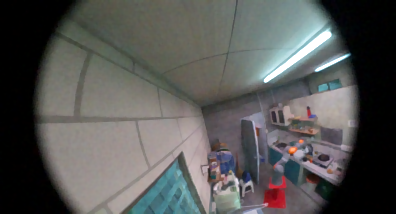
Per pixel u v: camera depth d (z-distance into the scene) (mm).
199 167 824
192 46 370
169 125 517
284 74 1115
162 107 490
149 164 254
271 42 343
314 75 1352
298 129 1143
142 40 240
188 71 614
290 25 170
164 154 368
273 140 2060
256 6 141
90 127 101
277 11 130
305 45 257
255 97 2361
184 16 196
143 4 109
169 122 528
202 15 202
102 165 98
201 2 149
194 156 786
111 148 141
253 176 1735
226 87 1302
